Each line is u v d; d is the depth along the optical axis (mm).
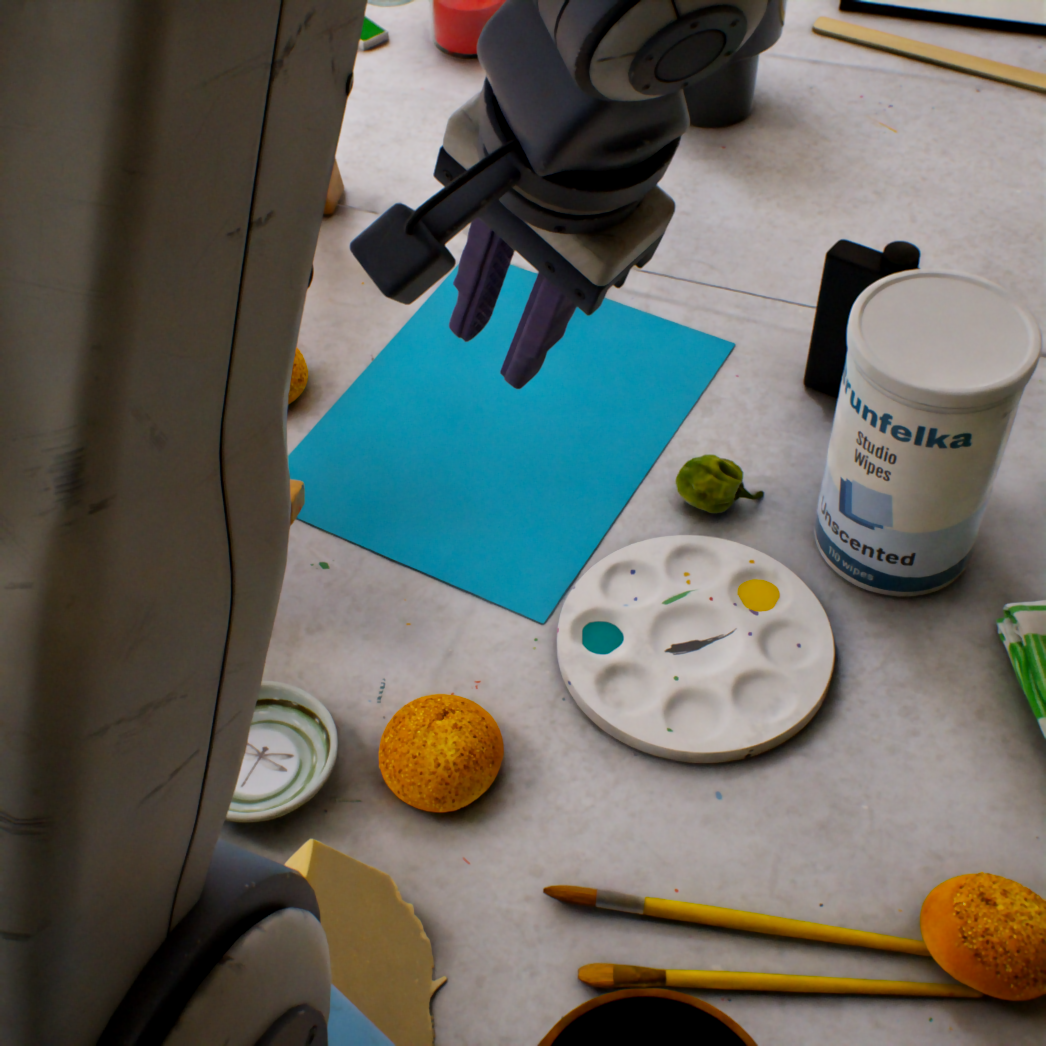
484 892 946
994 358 965
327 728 993
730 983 901
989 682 1041
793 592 1074
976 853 962
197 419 270
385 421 1193
